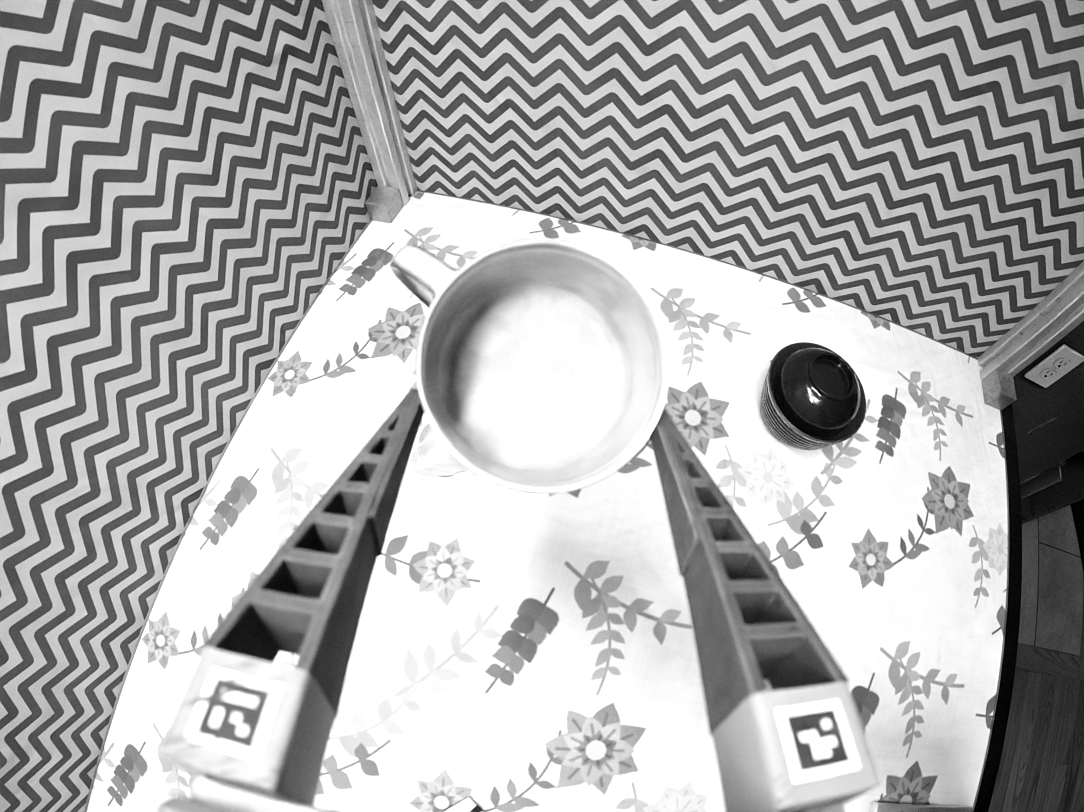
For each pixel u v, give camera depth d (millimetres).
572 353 199
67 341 286
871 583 432
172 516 450
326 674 81
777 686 95
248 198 434
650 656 416
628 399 188
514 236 640
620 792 361
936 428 505
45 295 255
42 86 189
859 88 348
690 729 384
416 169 654
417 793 362
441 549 465
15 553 260
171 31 265
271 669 72
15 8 140
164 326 384
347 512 121
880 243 486
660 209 583
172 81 291
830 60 339
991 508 456
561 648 422
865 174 423
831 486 480
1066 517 1138
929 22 261
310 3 386
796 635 88
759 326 571
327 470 501
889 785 336
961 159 350
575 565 456
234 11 310
